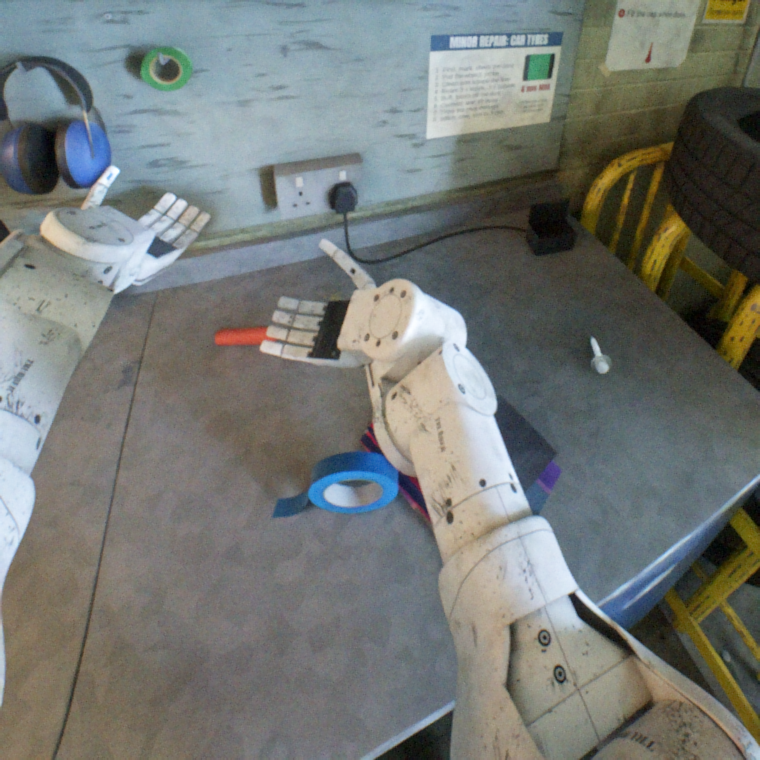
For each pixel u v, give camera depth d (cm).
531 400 57.6
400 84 75.3
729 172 67.0
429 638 34.1
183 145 63.2
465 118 84.0
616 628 23.0
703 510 44.9
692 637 80.3
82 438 46.4
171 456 46.4
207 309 67.2
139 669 29.6
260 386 56.2
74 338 27.7
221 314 66.6
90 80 54.6
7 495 18.7
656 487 47.4
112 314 63.8
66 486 41.3
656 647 83.2
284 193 69.0
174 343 60.6
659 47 103.4
